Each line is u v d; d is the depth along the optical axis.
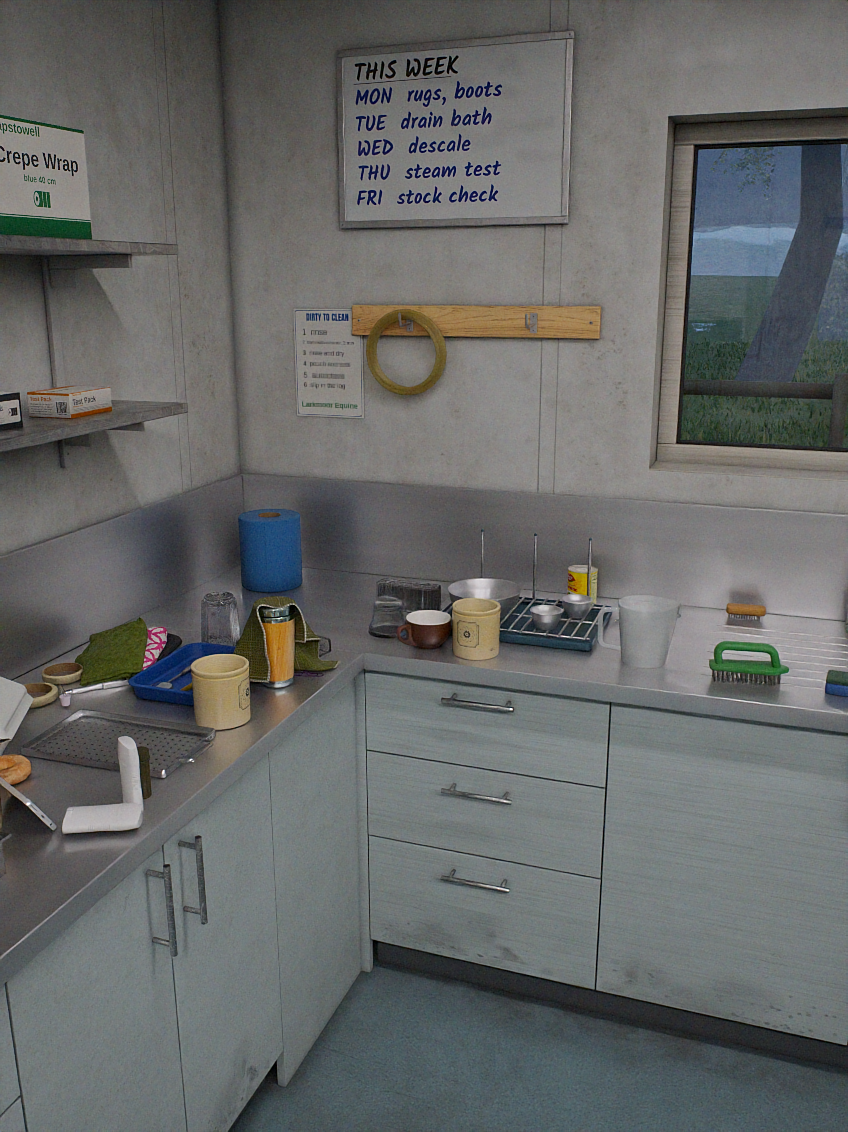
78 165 1.903
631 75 2.391
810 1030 2.229
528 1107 2.178
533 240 2.566
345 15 2.584
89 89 2.247
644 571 2.670
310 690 2.109
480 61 2.488
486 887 2.372
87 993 1.520
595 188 2.483
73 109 2.204
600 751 2.233
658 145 2.410
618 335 2.554
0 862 1.437
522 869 2.377
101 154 2.306
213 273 2.792
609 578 2.708
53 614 2.274
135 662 2.158
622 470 2.637
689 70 2.346
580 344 2.592
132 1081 1.655
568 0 2.396
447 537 2.838
